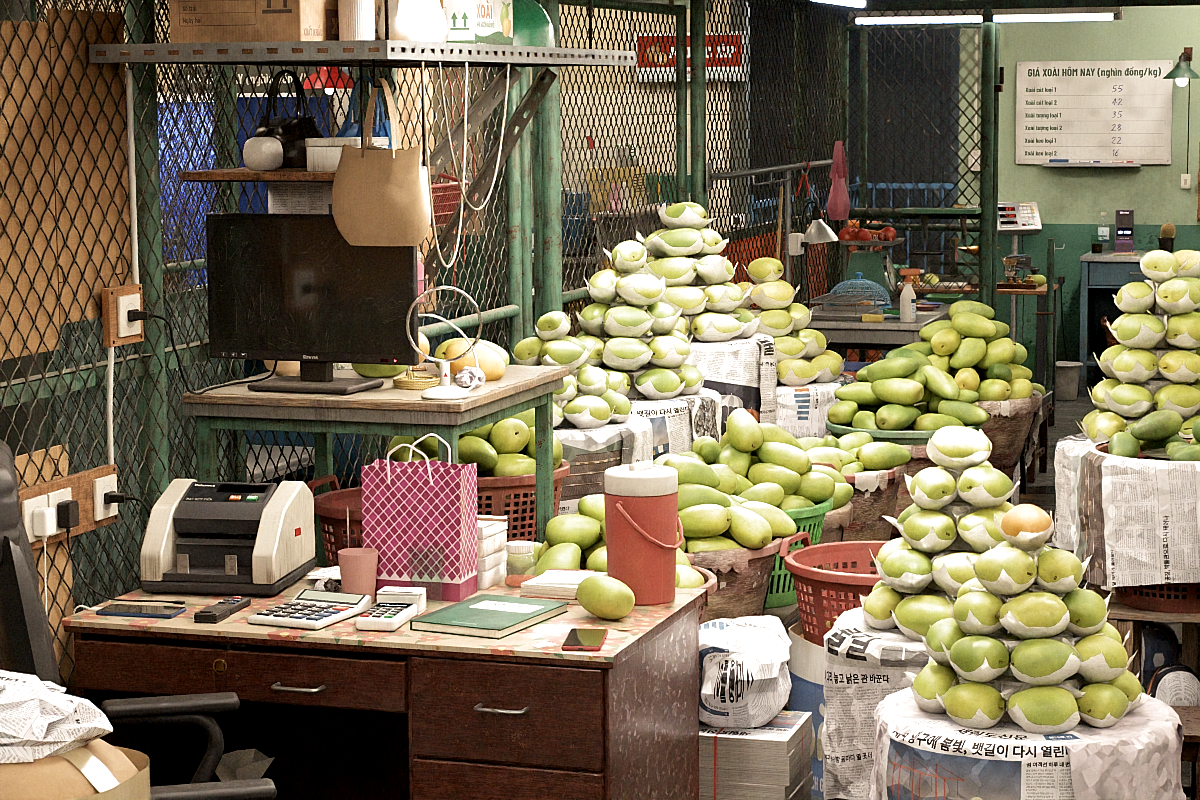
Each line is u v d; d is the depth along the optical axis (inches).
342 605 185.67
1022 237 570.18
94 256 197.07
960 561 190.08
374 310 207.33
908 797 167.26
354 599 186.10
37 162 188.45
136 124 205.12
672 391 285.13
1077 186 569.31
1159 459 251.50
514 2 223.97
